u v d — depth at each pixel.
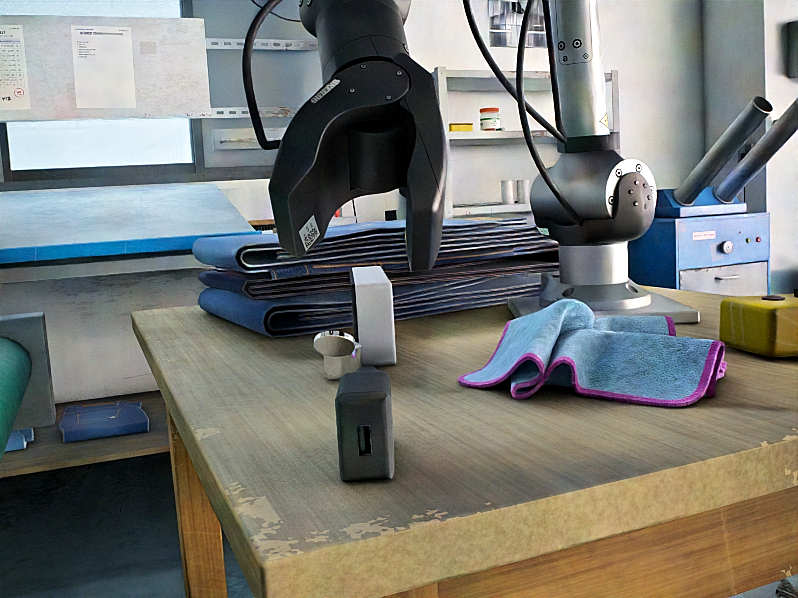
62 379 2.902
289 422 0.434
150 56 2.868
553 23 0.707
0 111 2.693
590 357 0.470
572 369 0.446
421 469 0.345
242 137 3.026
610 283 0.719
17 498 2.449
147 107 2.881
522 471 0.335
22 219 2.384
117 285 2.948
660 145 3.865
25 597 1.785
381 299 0.561
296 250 0.486
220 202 2.686
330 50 0.531
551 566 0.358
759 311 0.514
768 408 0.406
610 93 3.723
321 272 0.738
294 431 0.416
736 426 0.379
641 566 0.379
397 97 0.476
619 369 0.456
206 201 2.693
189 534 0.974
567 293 0.729
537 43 3.776
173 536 2.100
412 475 0.338
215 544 0.988
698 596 0.396
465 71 3.026
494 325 0.727
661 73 3.829
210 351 0.674
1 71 2.682
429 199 0.442
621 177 0.687
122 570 1.907
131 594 1.781
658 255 3.397
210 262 0.862
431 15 3.335
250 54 0.527
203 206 2.622
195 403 0.490
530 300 0.801
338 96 0.476
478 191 3.499
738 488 0.344
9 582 1.865
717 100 3.859
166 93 2.903
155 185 2.968
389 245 0.798
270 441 0.400
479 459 0.354
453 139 3.049
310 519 0.296
